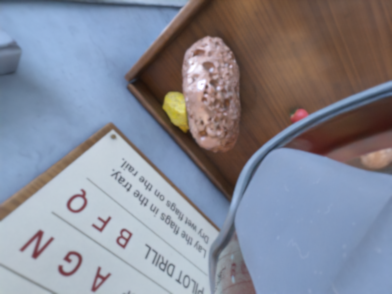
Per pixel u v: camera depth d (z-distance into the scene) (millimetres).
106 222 182
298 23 211
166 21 526
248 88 270
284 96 263
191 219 272
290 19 211
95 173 194
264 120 293
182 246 240
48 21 236
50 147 181
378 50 205
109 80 274
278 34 222
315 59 226
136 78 313
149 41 408
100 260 166
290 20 211
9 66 170
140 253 195
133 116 281
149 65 292
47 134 184
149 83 311
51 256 143
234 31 233
